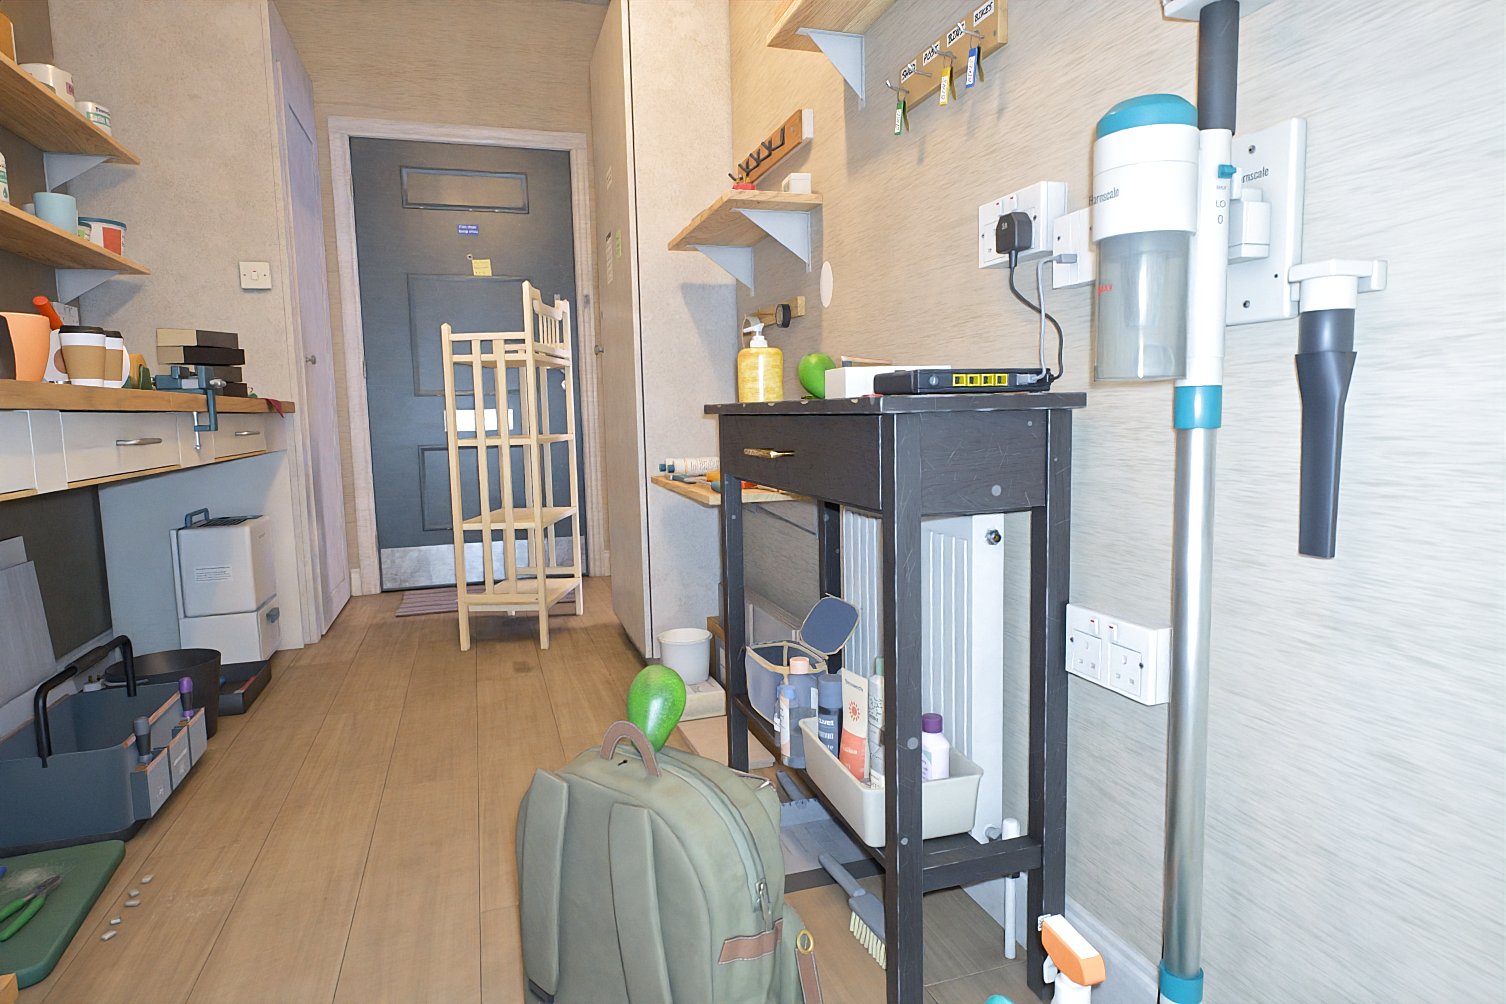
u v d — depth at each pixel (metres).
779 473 1.404
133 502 2.848
